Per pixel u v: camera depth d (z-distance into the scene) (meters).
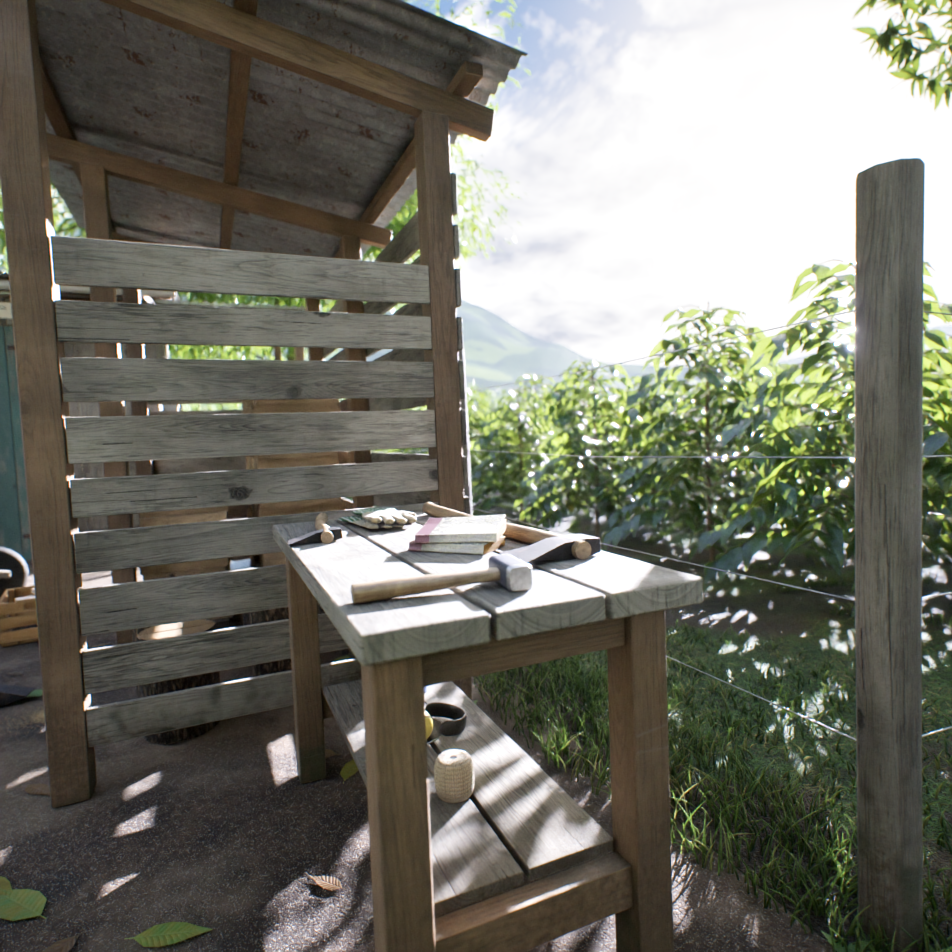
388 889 0.813
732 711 2.003
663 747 0.990
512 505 7.917
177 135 2.643
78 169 2.939
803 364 2.731
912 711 1.059
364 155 2.617
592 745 1.821
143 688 1.951
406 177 2.623
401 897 0.820
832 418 3.316
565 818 1.082
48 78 2.251
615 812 1.025
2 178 1.523
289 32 1.794
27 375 1.557
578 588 0.903
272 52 1.777
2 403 5.078
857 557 1.095
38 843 1.481
